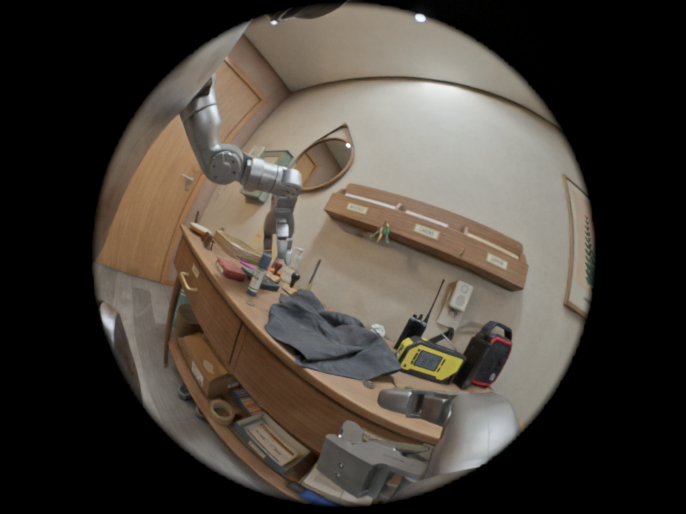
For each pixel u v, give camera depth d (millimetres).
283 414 214
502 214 497
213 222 1187
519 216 462
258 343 267
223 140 1207
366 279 639
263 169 280
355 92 1023
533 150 449
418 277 574
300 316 352
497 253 421
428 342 325
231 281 369
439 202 608
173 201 1038
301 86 1331
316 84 1264
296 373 229
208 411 349
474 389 290
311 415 201
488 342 296
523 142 480
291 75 1179
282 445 369
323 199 805
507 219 485
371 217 608
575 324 220
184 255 482
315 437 185
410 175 680
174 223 1115
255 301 345
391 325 564
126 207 618
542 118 398
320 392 208
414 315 476
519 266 378
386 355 282
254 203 1008
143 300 737
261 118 1404
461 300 465
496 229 498
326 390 188
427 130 707
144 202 776
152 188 805
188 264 448
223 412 393
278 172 301
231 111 1101
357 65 916
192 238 479
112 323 81
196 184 1172
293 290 539
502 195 508
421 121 735
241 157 241
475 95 648
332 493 174
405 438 146
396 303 579
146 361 399
